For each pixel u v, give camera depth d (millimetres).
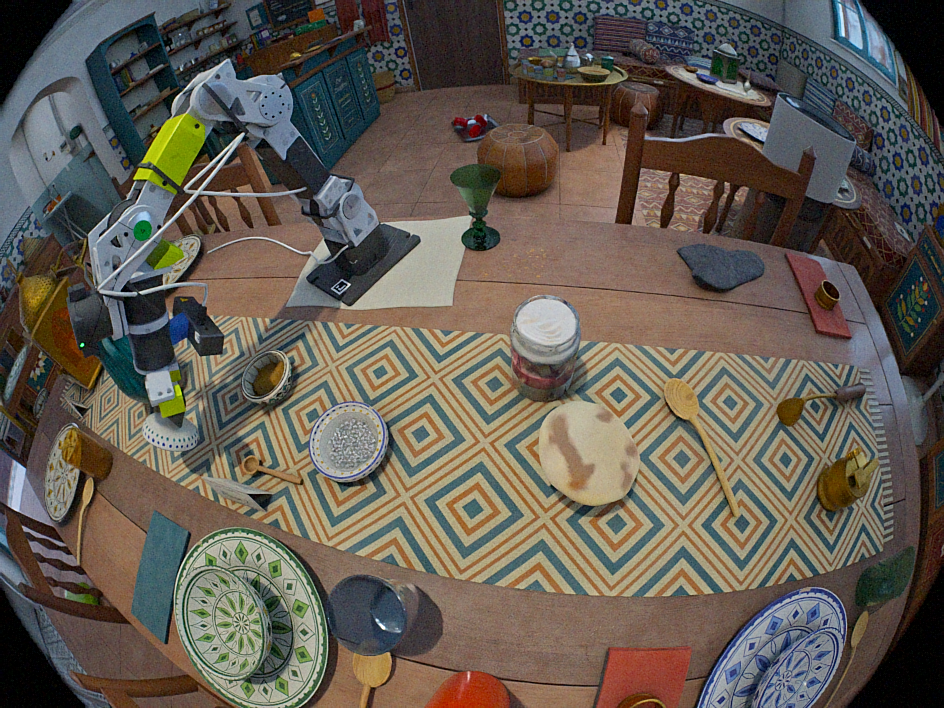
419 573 340
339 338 531
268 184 2559
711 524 319
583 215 1779
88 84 1322
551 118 2559
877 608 154
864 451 303
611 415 356
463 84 3278
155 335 309
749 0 1606
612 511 350
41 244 1317
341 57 2225
